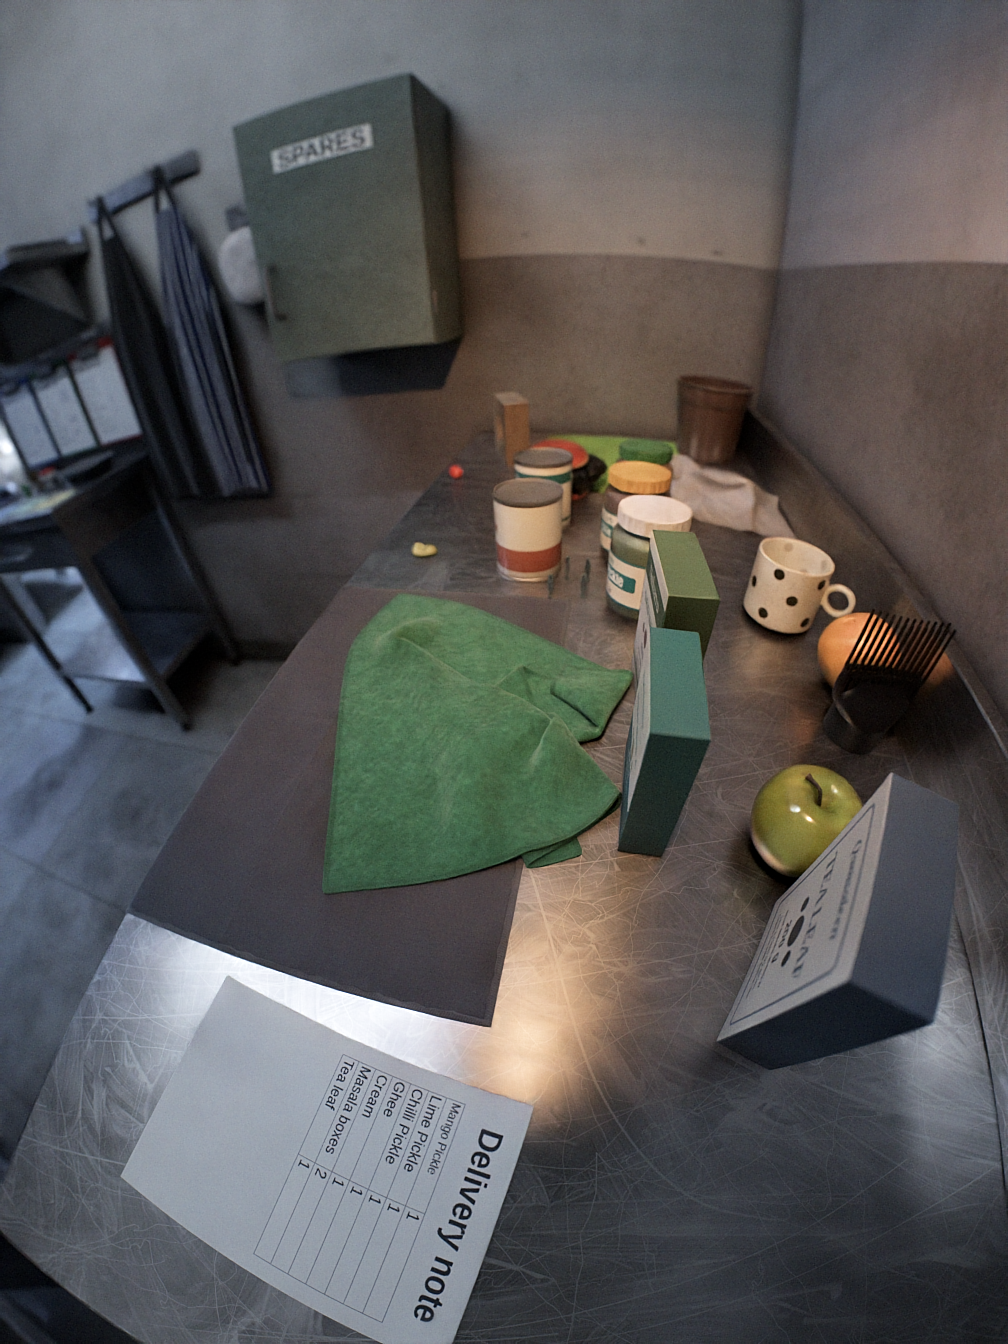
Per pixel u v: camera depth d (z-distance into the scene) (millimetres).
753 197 611
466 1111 219
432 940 292
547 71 503
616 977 271
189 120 565
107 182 647
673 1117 212
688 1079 226
